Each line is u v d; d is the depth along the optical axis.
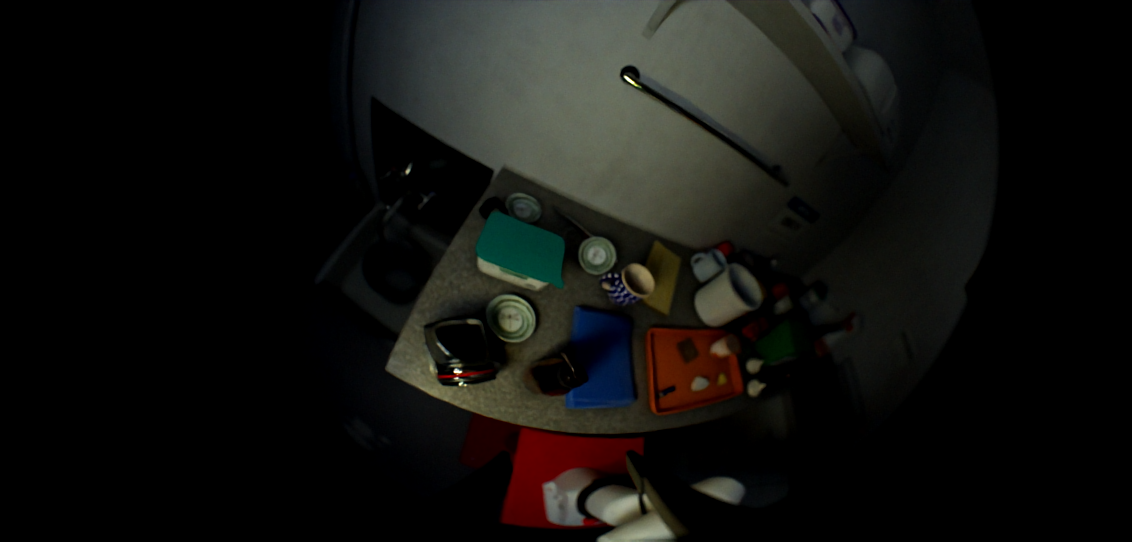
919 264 0.292
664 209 0.746
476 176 0.732
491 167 0.712
